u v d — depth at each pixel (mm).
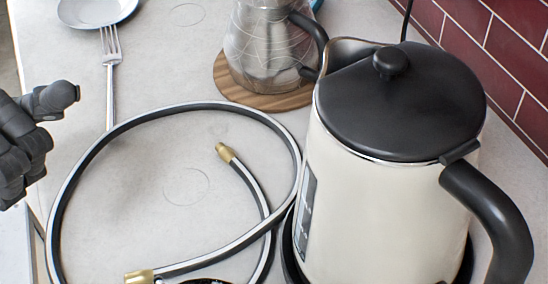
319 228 452
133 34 815
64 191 620
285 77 680
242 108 689
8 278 1240
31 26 840
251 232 558
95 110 717
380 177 379
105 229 598
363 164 378
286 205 583
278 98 703
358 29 796
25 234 1313
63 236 595
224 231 589
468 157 386
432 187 383
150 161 657
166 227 596
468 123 376
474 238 569
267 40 652
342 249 444
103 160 661
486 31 647
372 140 370
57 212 602
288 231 563
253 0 632
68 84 428
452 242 445
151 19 836
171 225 598
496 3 616
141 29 821
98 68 770
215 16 833
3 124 427
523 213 585
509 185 609
